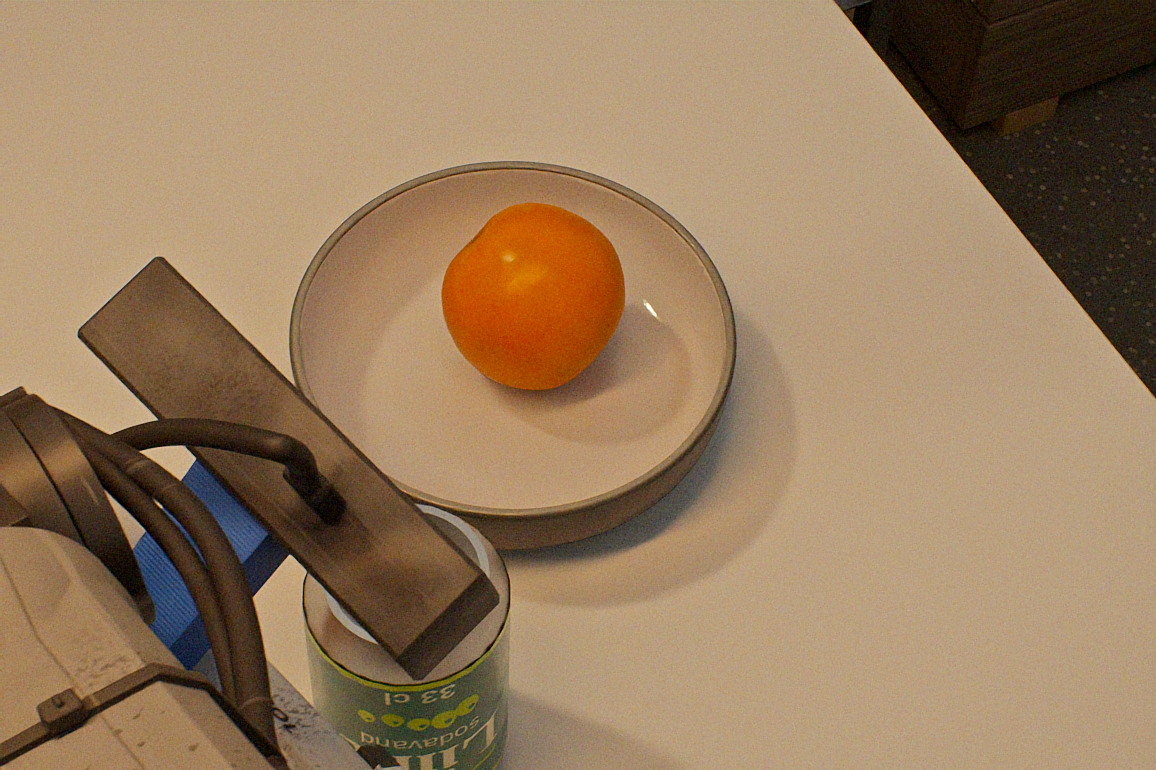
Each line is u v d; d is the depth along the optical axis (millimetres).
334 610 722
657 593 863
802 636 855
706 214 973
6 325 925
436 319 926
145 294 593
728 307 890
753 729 832
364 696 730
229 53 1017
